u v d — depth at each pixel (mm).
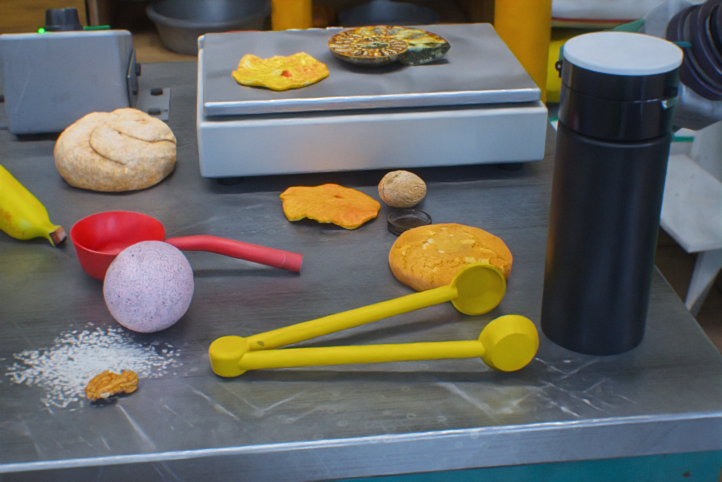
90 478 638
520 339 691
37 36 1007
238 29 2445
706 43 754
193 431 657
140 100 1137
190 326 760
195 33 2426
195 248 812
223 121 924
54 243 860
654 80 642
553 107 2740
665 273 2531
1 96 1134
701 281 2196
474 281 775
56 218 906
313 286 808
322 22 2633
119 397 687
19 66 1016
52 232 858
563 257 710
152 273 719
